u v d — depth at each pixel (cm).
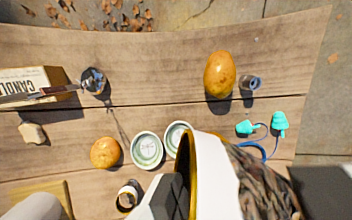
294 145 39.6
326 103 120.2
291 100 36.9
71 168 40.5
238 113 37.5
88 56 33.9
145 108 36.9
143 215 5.6
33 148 39.0
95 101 36.4
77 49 33.6
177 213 6.1
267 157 40.5
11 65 34.5
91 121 37.6
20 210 36.7
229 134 38.9
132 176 41.7
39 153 39.3
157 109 37.0
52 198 40.4
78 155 39.7
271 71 35.2
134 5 102.0
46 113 37.0
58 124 37.6
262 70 35.1
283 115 35.2
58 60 34.2
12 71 30.4
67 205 42.0
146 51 33.6
